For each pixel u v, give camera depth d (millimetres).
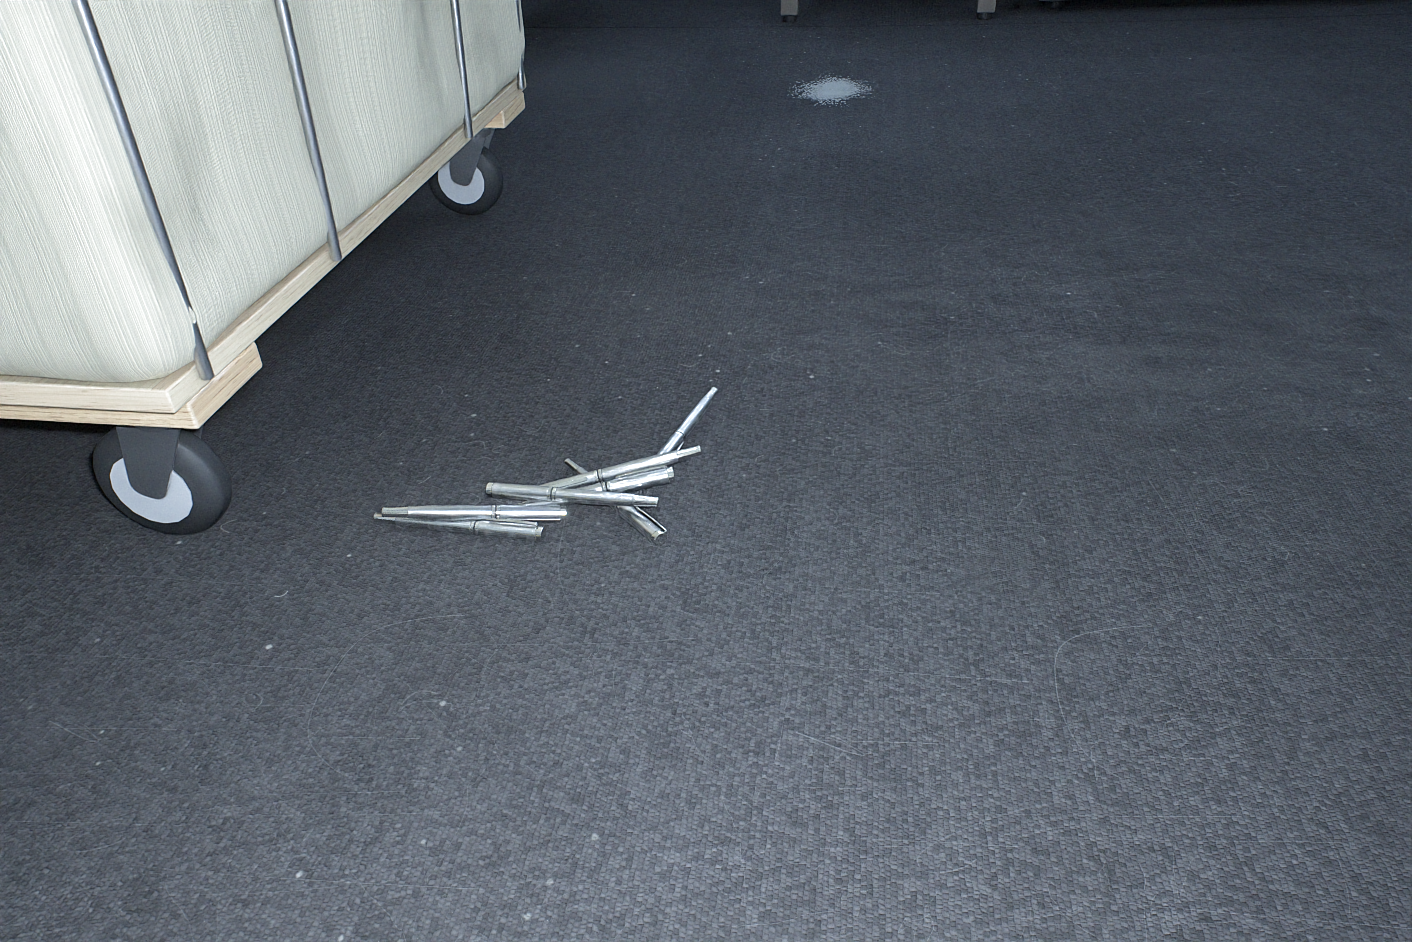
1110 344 1020
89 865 572
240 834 584
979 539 775
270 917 541
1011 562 752
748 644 692
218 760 628
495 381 1002
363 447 912
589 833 574
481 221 1359
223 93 697
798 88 1845
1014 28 2158
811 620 709
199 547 801
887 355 1018
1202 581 729
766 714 641
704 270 1204
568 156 1573
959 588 731
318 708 659
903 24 2235
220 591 757
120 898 554
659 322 1096
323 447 914
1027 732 623
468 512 795
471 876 555
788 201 1381
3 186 592
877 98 1773
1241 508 796
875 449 881
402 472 877
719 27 2282
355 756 626
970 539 776
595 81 1936
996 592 726
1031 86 1794
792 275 1184
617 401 963
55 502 859
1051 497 816
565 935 526
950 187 1402
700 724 636
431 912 539
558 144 1624
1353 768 596
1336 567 737
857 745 618
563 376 1006
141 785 615
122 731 650
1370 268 1138
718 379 991
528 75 1989
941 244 1242
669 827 576
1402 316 1044
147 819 595
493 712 650
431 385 1000
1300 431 881
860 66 1956
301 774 616
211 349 714
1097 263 1179
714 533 793
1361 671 656
